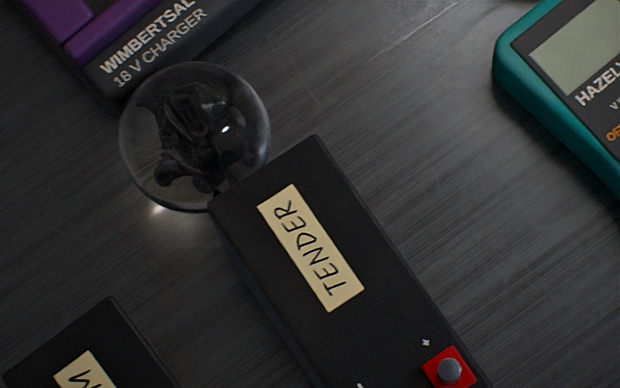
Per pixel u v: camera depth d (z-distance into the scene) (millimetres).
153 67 873
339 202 787
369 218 784
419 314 770
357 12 914
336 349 767
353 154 892
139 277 879
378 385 762
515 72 865
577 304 862
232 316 870
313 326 771
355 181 887
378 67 905
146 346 773
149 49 872
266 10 917
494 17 909
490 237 875
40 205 893
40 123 906
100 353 773
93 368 771
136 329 776
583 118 853
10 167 900
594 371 852
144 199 891
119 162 897
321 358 767
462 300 866
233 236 785
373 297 773
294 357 863
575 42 864
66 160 899
